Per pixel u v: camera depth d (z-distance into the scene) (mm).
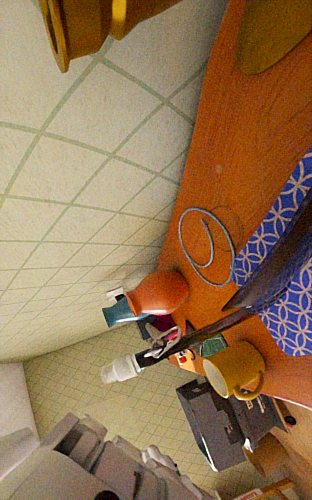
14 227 312
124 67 147
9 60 116
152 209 404
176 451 1436
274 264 100
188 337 171
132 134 232
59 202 301
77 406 1757
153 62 147
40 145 207
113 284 753
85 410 1730
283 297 187
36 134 192
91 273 590
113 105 188
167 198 386
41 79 139
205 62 155
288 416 946
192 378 1711
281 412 1030
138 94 181
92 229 397
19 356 1590
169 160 293
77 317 1026
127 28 75
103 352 1960
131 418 1640
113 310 644
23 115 167
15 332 877
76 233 390
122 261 591
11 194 253
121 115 203
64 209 319
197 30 133
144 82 167
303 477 1002
